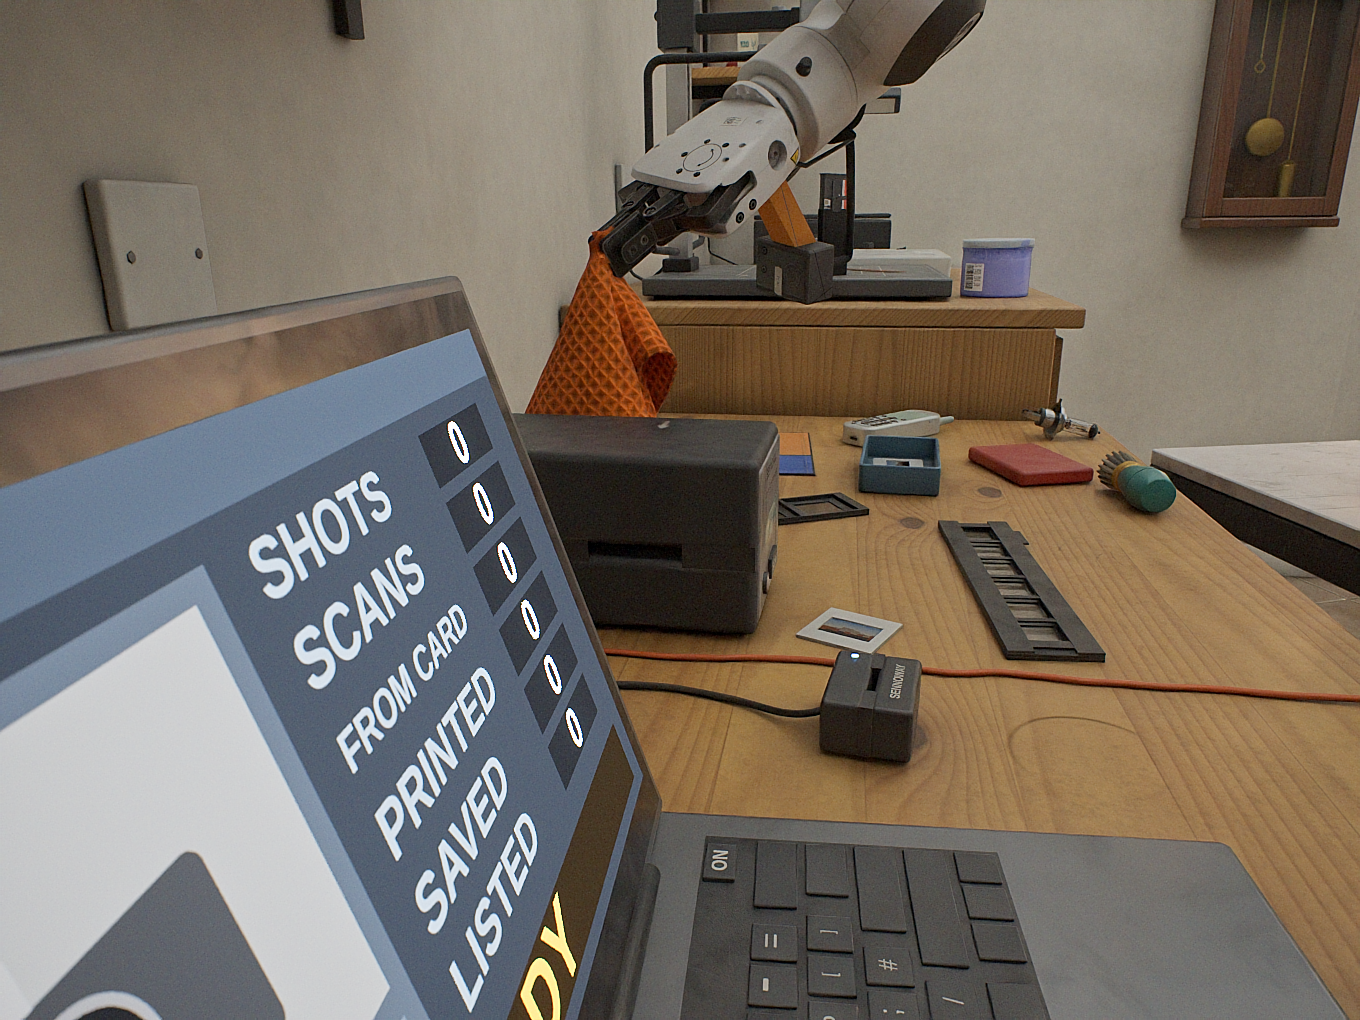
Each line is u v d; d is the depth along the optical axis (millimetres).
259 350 202
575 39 1294
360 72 732
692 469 551
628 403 688
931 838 369
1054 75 2408
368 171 750
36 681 129
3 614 127
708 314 1231
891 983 297
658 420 654
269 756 170
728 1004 291
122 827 136
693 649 570
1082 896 337
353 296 251
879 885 341
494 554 290
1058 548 737
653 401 744
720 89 2149
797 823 379
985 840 368
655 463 555
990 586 646
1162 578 674
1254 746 461
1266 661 548
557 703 305
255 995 151
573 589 353
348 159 719
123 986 129
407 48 807
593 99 1396
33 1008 117
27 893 120
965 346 1193
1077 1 2351
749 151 684
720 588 570
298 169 654
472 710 249
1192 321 2532
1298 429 2572
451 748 233
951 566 701
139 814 139
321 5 675
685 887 343
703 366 1253
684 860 358
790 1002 290
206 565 168
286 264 645
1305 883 366
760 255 830
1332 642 571
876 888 339
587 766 316
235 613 171
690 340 1245
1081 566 699
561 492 571
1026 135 2459
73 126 463
